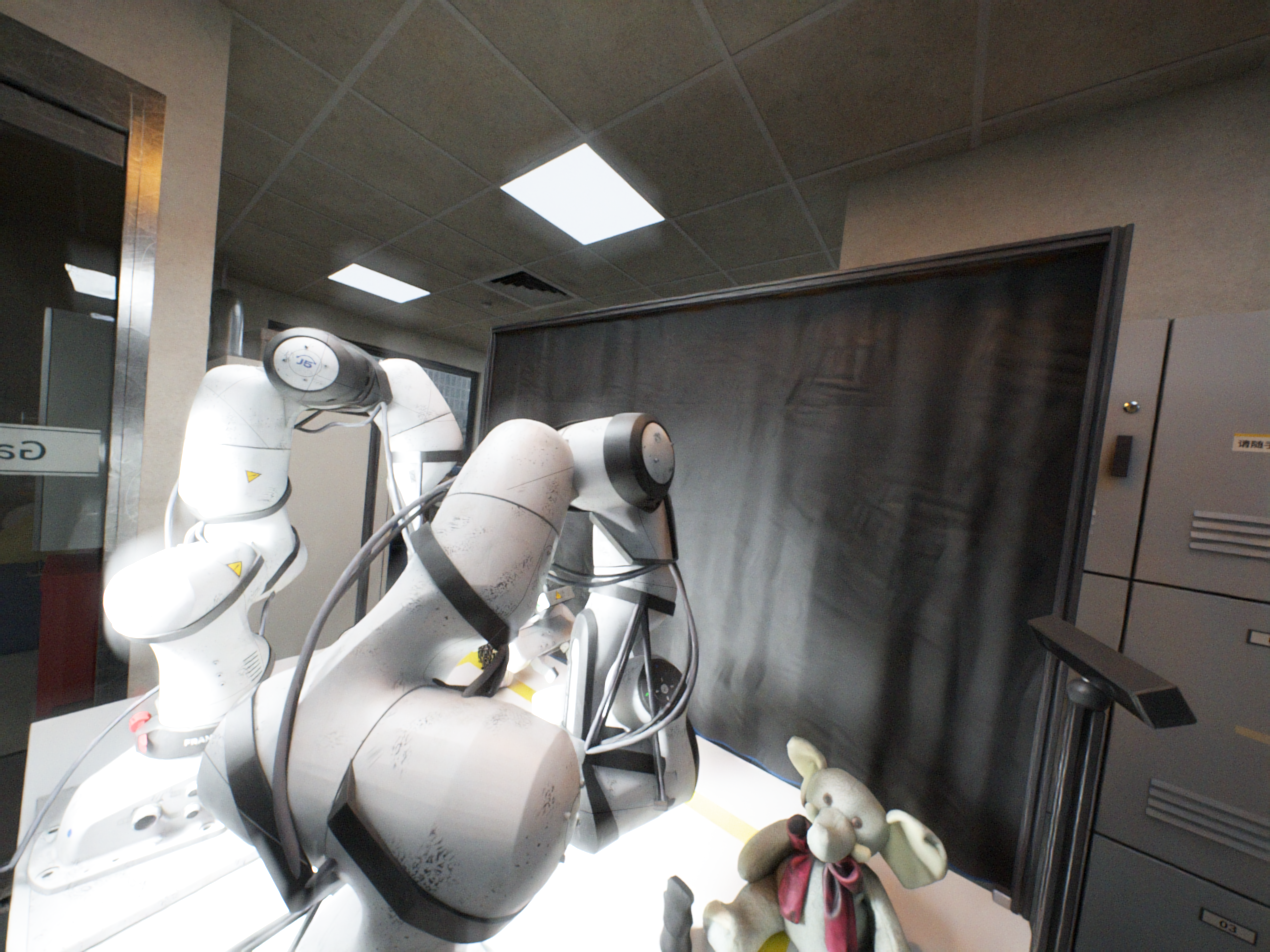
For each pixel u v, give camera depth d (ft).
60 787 1.721
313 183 6.829
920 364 2.266
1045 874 1.259
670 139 5.081
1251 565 2.661
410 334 15.985
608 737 1.806
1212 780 2.721
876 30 3.599
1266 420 2.647
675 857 2.009
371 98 4.942
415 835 0.737
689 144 5.129
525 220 7.269
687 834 2.142
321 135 5.668
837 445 2.488
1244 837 2.631
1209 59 3.521
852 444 2.447
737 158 5.274
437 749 0.815
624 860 1.966
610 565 1.698
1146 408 2.955
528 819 0.761
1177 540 2.849
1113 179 4.043
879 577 2.355
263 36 4.279
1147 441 2.947
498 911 0.748
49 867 1.594
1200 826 2.743
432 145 5.621
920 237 4.990
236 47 4.440
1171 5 3.178
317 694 0.879
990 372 2.092
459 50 4.211
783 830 1.887
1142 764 2.905
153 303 3.848
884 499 2.358
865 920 1.609
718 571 2.921
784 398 2.691
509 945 1.580
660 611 1.672
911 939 1.753
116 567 3.831
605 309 3.492
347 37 4.194
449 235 8.103
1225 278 3.615
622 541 1.686
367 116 5.236
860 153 4.974
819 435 2.555
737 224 6.700
